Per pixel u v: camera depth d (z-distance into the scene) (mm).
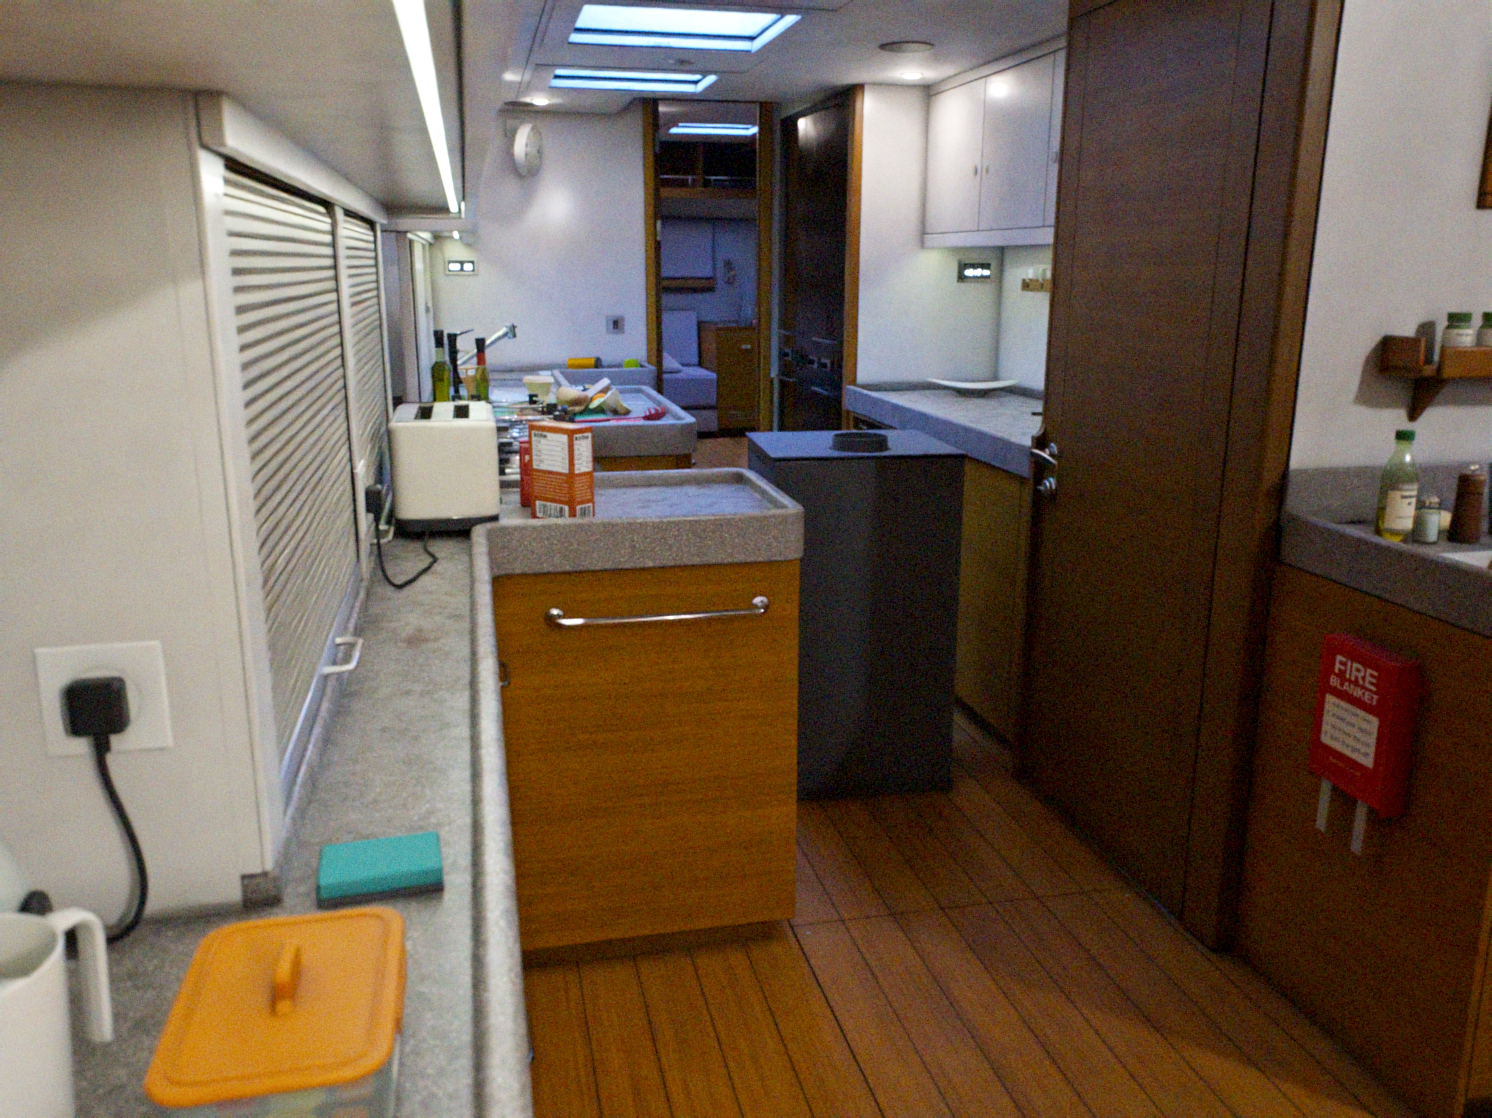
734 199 8757
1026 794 3309
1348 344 2289
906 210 4671
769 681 2409
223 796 922
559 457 2293
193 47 646
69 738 885
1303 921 2337
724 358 8516
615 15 3731
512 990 790
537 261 5542
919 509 3126
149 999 833
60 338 825
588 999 2385
